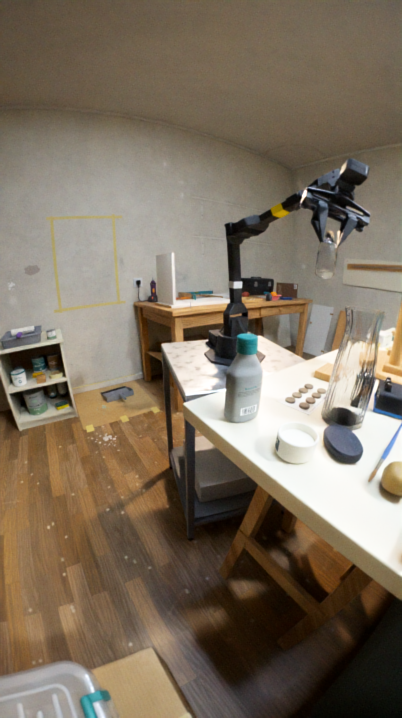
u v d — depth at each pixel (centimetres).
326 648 40.5
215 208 223.5
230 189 224.3
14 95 98.6
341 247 236.2
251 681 36.0
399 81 71.7
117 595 63.6
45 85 98.2
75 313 191.4
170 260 155.9
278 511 95.9
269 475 29.3
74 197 160.6
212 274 246.3
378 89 86.1
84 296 190.9
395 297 197.6
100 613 56.8
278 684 33.8
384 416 38.1
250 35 69.3
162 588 66.9
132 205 185.0
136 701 19.6
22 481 111.8
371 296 220.7
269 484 29.5
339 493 24.6
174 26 65.8
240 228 64.0
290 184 262.1
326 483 26.5
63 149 142.1
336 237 237.7
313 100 118.8
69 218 164.6
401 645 19.2
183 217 210.8
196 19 61.0
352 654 36.3
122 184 174.6
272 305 194.7
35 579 64.7
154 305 182.1
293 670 36.8
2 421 165.0
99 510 99.6
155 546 83.5
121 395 195.9
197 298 203.9
